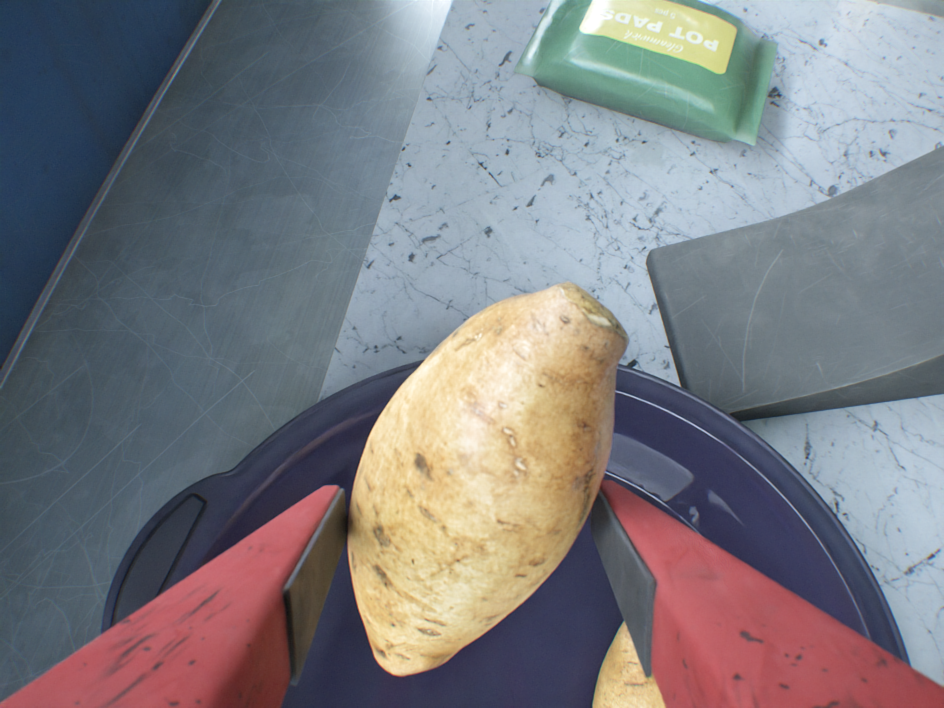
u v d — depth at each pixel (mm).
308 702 283
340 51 467
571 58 422
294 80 453
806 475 340
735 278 364
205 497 271
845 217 355
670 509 327
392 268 387
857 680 83
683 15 431
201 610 105
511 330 139
